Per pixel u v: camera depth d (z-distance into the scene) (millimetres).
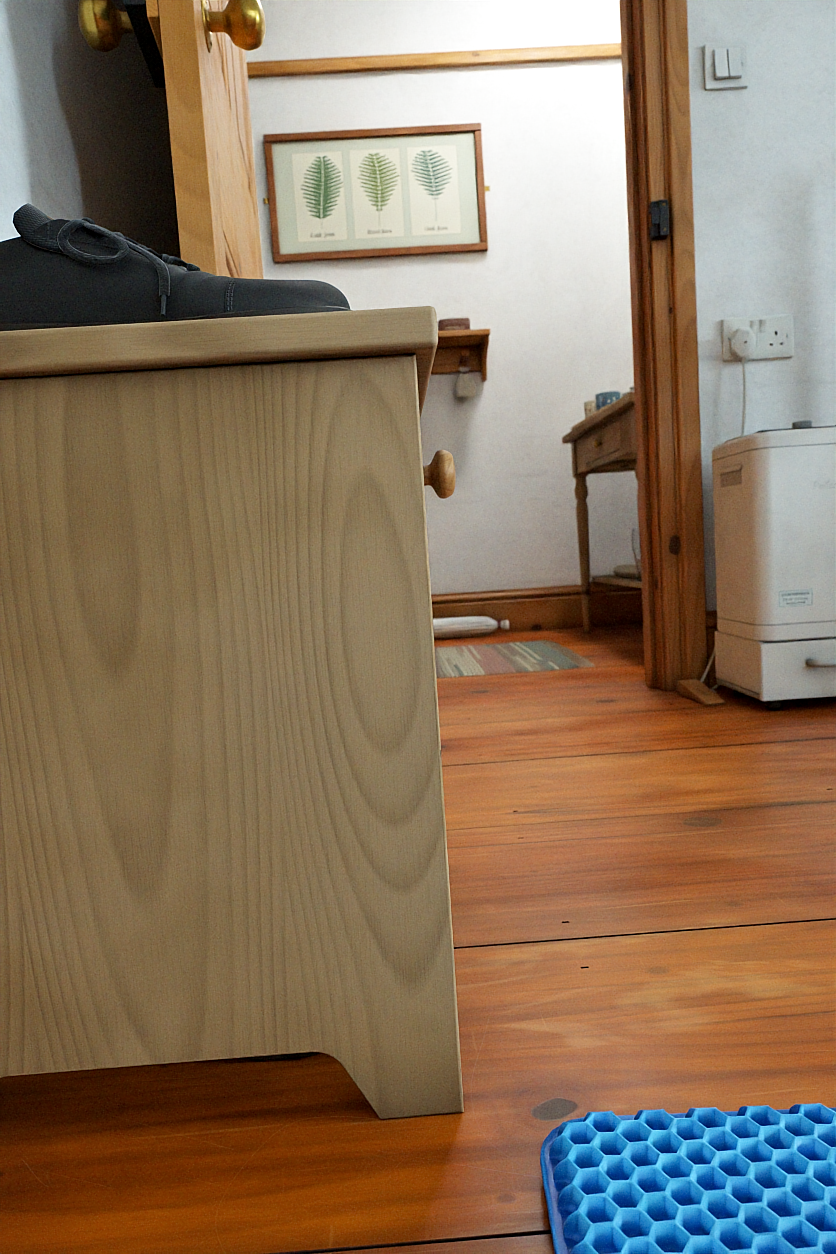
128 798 448
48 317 485
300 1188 424
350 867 456
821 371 1655
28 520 433
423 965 462
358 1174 431
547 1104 475
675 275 1608
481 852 874
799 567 1408
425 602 443
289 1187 425
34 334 415
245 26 875
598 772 1145
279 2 2820
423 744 450
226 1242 394
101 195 1075
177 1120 483
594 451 2530
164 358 418
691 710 1503
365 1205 410
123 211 1167
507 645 2618
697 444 1640
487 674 2085
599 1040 533
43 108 897
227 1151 454
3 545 434
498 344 2949
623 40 1642
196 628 441
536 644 2596
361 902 458
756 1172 387
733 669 1546
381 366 431
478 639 2890
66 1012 459
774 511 1398
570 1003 577
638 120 1621
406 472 436
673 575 1674
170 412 430
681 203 1595
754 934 658
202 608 440
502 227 2911
